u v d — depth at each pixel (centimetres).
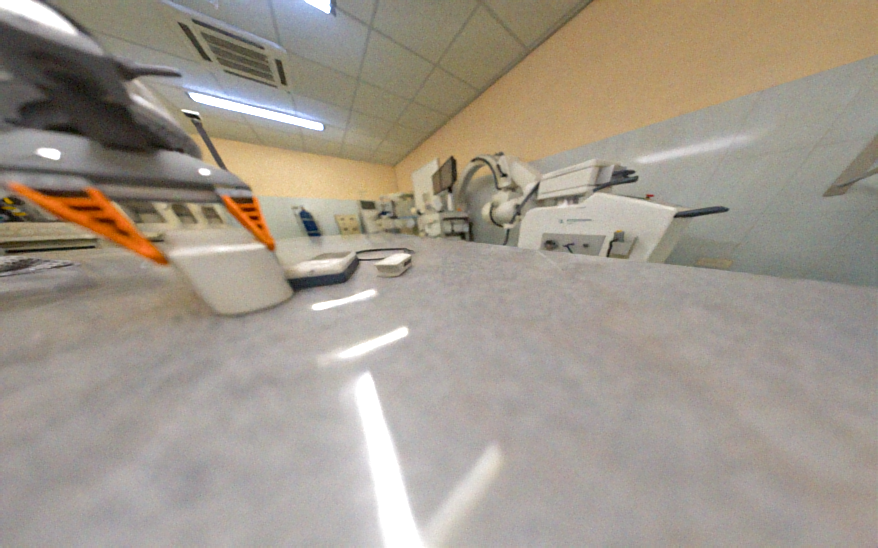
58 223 113.5
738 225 100.6
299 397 6.7
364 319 12.0
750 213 96.7
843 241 81.3
